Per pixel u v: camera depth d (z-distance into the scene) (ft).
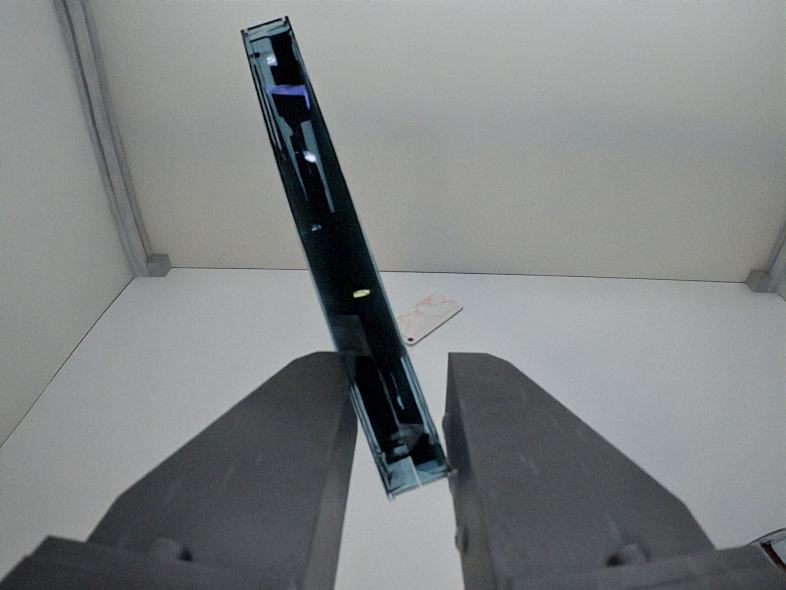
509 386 0.311
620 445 1.660
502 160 2.304
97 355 2.090
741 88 1.912
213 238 2.677
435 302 2.453
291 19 1.911
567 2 1.791
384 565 1.298
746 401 1.785
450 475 0.291
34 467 1.478
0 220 1.562
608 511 0.190
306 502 0.200
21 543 1.217
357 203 2.500
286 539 0.177
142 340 2.204
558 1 1.793
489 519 0.190
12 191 1.618
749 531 1.260
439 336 2.253
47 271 1.897
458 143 2.264
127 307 2.450
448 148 2.283
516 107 2.129
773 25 1.708
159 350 2.143
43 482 1.427
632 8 1.764
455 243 2.623
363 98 2.145
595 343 2.189
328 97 2.147
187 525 0.179
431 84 2.088
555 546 0.172
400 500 1.504
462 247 2.637
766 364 1.981
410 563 1.304
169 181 2.449
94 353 2.101
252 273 2.753
